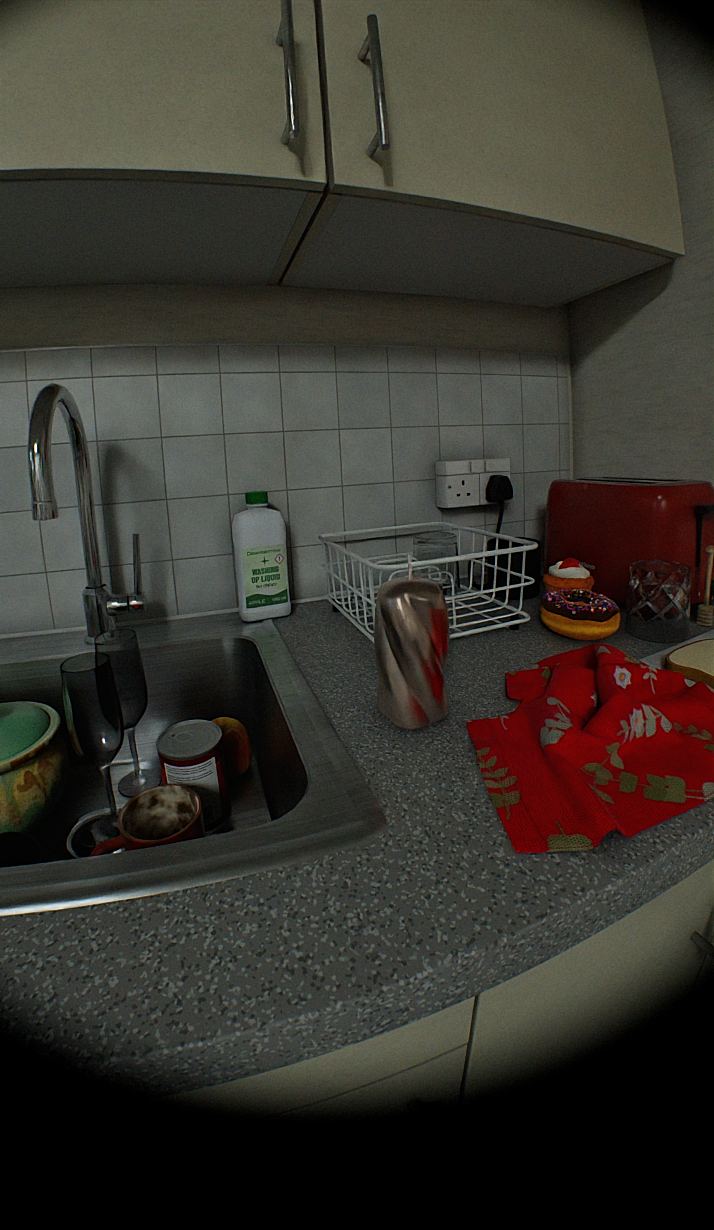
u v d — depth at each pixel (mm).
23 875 236
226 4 400
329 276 709
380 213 517
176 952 196
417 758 351
